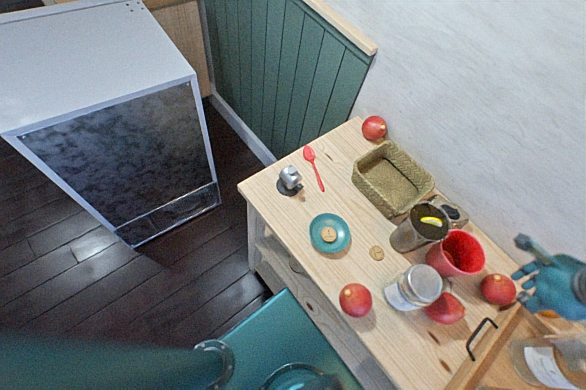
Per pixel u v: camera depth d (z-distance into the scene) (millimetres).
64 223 1410
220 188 1629
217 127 1827
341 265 690
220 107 1820
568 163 565
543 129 568
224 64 1479
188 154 1096
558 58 497
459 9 572
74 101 726
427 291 562
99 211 1049
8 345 81
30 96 713
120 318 1259
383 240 738
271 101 1307
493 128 639
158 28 903
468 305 691
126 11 917
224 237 1500
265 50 1142
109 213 1090
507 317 646
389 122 857
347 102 935
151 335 1247
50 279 1289
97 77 774
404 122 815
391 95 802
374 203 772
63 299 1260
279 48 1062
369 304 593
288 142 1384
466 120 676
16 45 783
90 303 1269
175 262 1405
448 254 738
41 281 1279
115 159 908
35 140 714
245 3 1078
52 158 779
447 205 764
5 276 1267
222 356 544
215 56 1511
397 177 831
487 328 672
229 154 1745
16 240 1342
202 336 1275
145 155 970
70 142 774
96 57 807
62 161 803
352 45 796
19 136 685
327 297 653
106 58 811
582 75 485
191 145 1067
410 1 635
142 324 1261
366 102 886
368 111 898
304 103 1120
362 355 925
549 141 570
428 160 819
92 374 101
